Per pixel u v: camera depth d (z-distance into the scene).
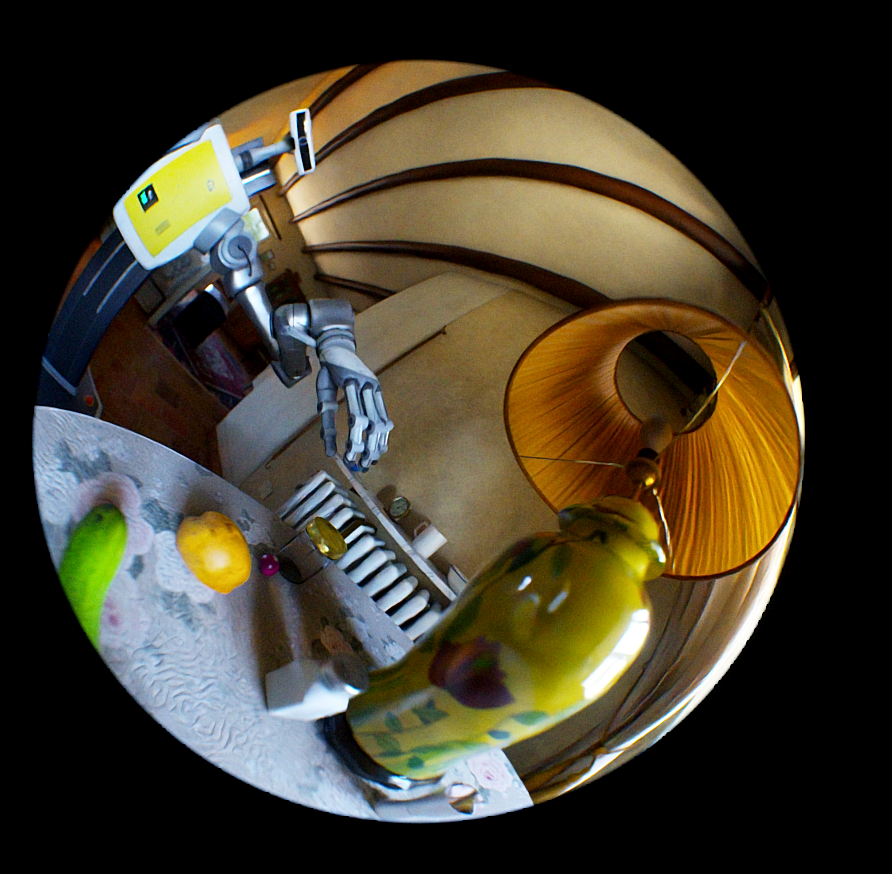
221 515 0.160
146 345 0.772
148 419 0.669
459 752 0.053
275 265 3.475
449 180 0.981
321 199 1.975
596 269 0.875
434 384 1.109
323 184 1.647
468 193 1.016
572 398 0.366
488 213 1.087
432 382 1.117
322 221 2.476
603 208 0.501
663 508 0.257
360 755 0.050
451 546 0.745
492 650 0.107
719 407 0.147
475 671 0.101
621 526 0.142
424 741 0.066
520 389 0.313
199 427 1.209
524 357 0.236
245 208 0.211
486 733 0.060
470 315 1.373
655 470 0.183
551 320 1.263
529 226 0.976
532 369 0.280
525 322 1.273
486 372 1.099
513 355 1.135
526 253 1.181
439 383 1.107
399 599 0.534
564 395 0.361
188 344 1.545
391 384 1.154
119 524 0.052
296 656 0.149
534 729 0.053
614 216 0.492
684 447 0.247
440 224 1.454
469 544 0.739
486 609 0.138
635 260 0.608
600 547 0.139
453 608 0.172
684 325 0.114
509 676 0.087
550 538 0.163
